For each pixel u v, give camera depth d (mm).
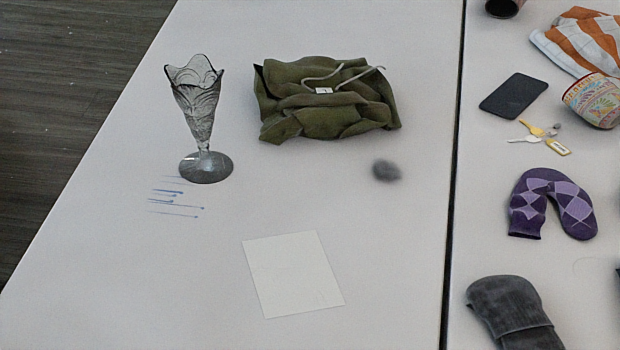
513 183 1281
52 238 1171
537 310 1057
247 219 1208
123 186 1257
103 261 1139
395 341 1045
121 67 2862
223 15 1651
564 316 1081
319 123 1331
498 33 1620
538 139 1362
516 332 1040
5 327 1050
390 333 1054
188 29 1608
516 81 1480
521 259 1158
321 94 1351
